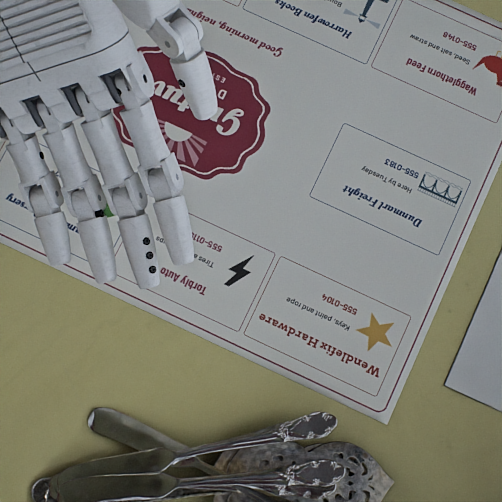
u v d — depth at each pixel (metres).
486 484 0.628
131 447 0.624
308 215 0.660
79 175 0.517
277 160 0.667
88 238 0.523
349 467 0.619
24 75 0.492
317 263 0.654
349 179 0.666
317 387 0.637
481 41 0.691
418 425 0.634
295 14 0.690
